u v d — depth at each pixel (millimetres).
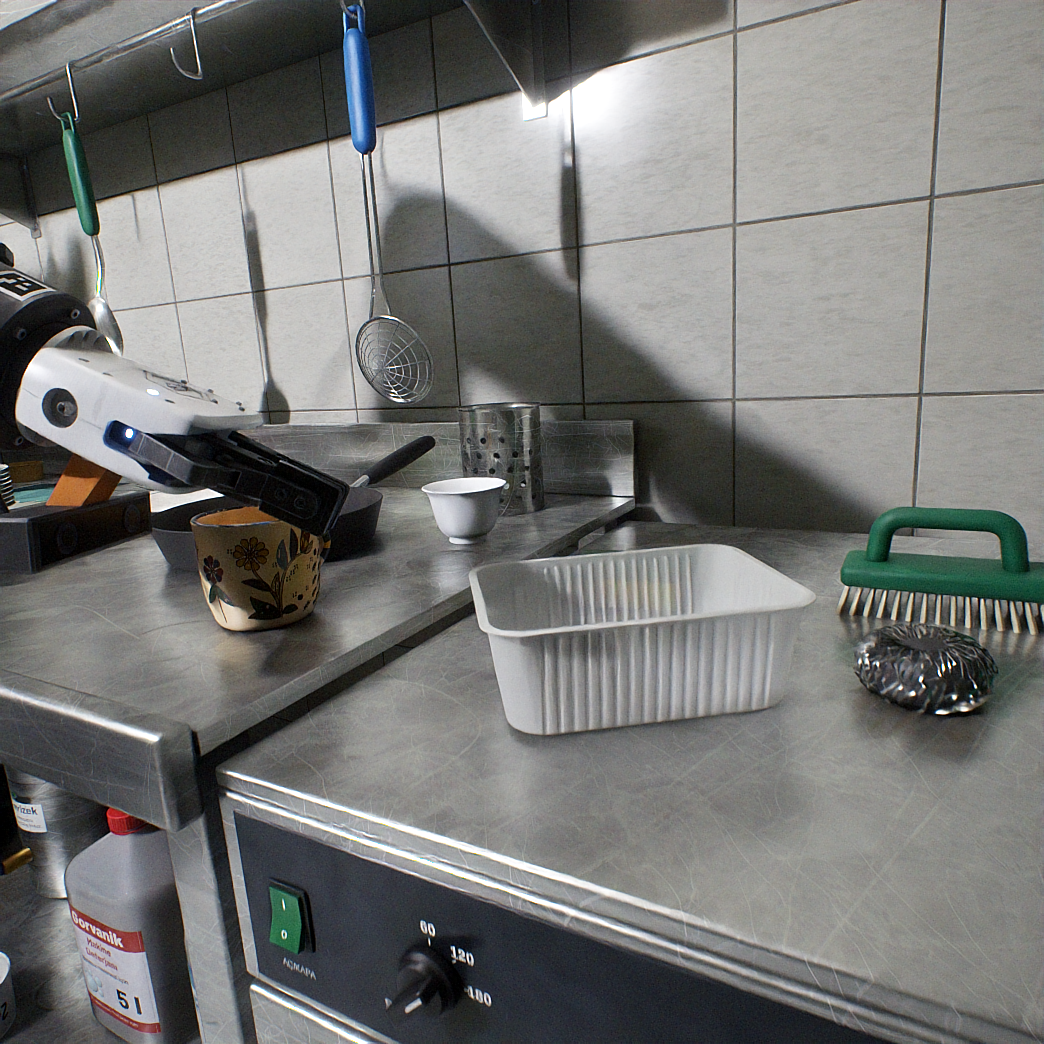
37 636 554
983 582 504
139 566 746
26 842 1206
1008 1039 221
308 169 1120
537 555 720
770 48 790
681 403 921
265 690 435
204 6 849
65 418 397
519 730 411
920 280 770
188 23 869
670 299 900
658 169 873
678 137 854
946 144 734
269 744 412
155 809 384
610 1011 291
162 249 1313
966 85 717
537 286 980
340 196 1102
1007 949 246
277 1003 406
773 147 809
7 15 921
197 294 1295
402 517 911
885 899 271
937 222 752
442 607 582
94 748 401
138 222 1328
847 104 767
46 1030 980
